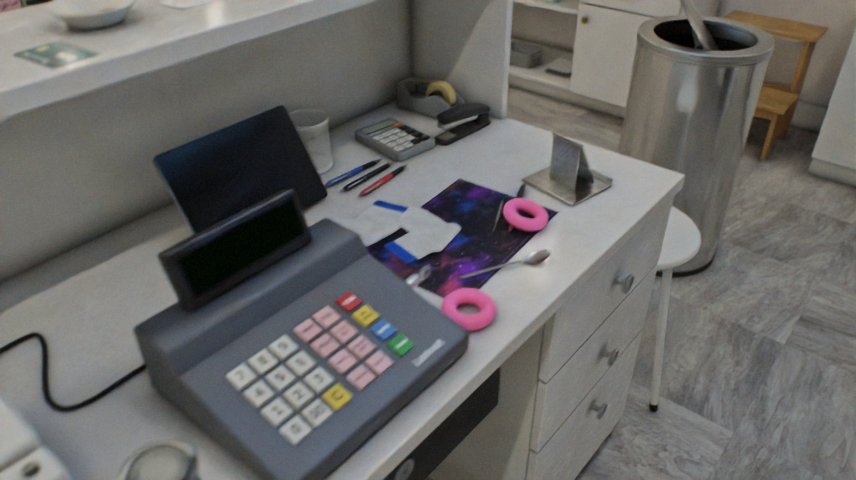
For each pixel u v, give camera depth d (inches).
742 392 71.15
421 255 40.77
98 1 34.43
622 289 45.81
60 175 39.67
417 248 41.34
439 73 59.24
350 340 31.75
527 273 39.54
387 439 29.73
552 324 40.47
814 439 66.02
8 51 30.05
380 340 32.08
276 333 31.26
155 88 42.37
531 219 42.56
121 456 29.03
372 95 58.33
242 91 47.62
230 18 33.79
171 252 29.56
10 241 38.78
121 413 31.00
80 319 36.40
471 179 48.70
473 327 35.09
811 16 115.24
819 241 93.97
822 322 80.11
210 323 29.96
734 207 101.45
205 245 30.61
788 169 111.08
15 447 23.58
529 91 138.80
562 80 133.23
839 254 91.40
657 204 46.27
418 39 59.03
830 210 100.61
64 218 40.82
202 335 29.58
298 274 33.09
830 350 76.21
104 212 42.74
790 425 67.48
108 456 29.03
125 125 41.71
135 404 31.45
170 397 30.75
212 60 44.83
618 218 44.34
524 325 35.82
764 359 75.13
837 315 81.12
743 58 70.94
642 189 47.40
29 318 36.49
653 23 80.03
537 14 148.32
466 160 51.10
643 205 45.65
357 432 28.52
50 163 38.95
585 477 62.71
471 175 49.19
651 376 73.16
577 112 130.10
